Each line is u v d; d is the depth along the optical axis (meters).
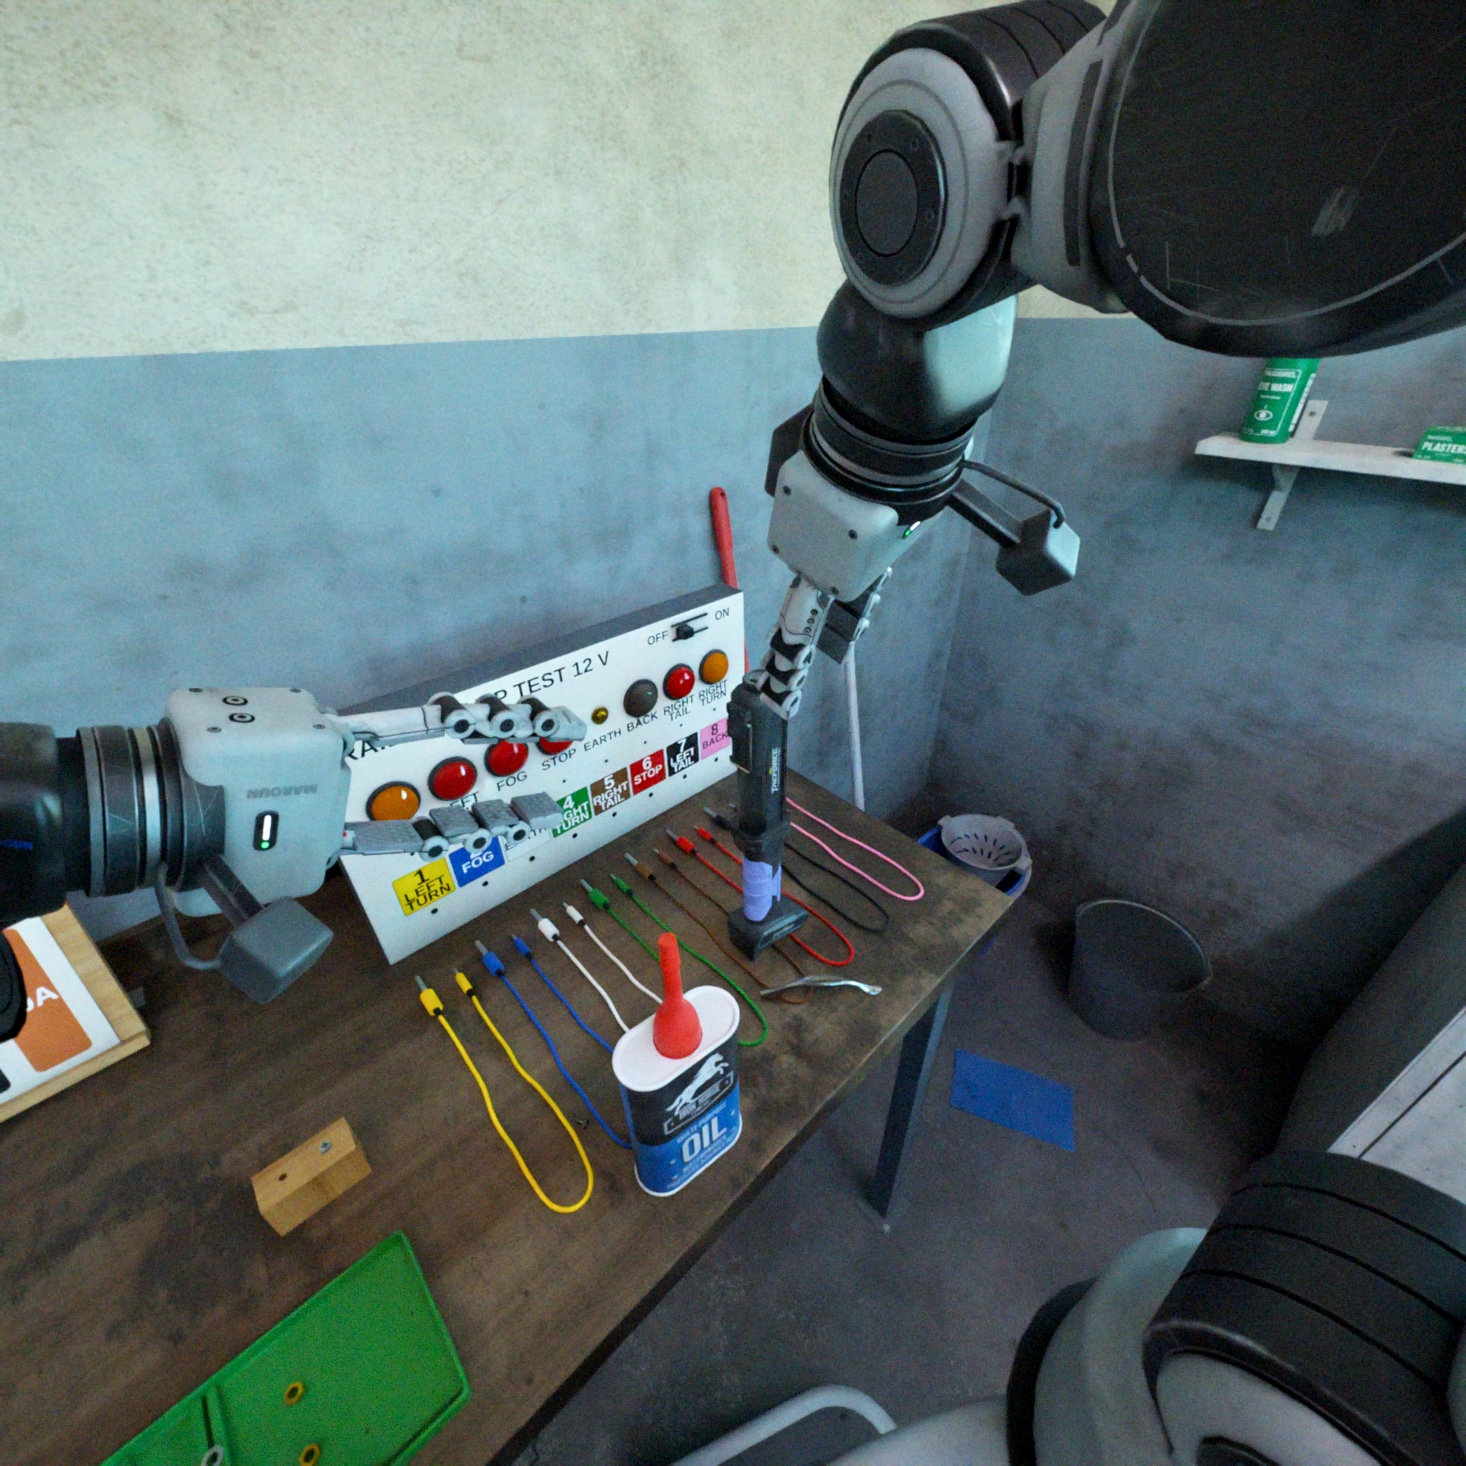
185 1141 0.594
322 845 0.285
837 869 0.870
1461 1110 0.920
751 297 0.974
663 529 1.028
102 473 0.586
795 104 0.902
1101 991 1.546
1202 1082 1.524
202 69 0.535
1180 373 1.259
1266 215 0.117
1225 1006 1.675
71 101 0.498
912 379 0.215
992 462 1.586
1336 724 1.287
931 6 0.991
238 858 0.262
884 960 0.748
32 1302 0.498
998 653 1.768
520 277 0.753
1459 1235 0.208
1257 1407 0.193
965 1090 1.511
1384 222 0.106
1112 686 1.578
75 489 0.578
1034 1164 1.383
